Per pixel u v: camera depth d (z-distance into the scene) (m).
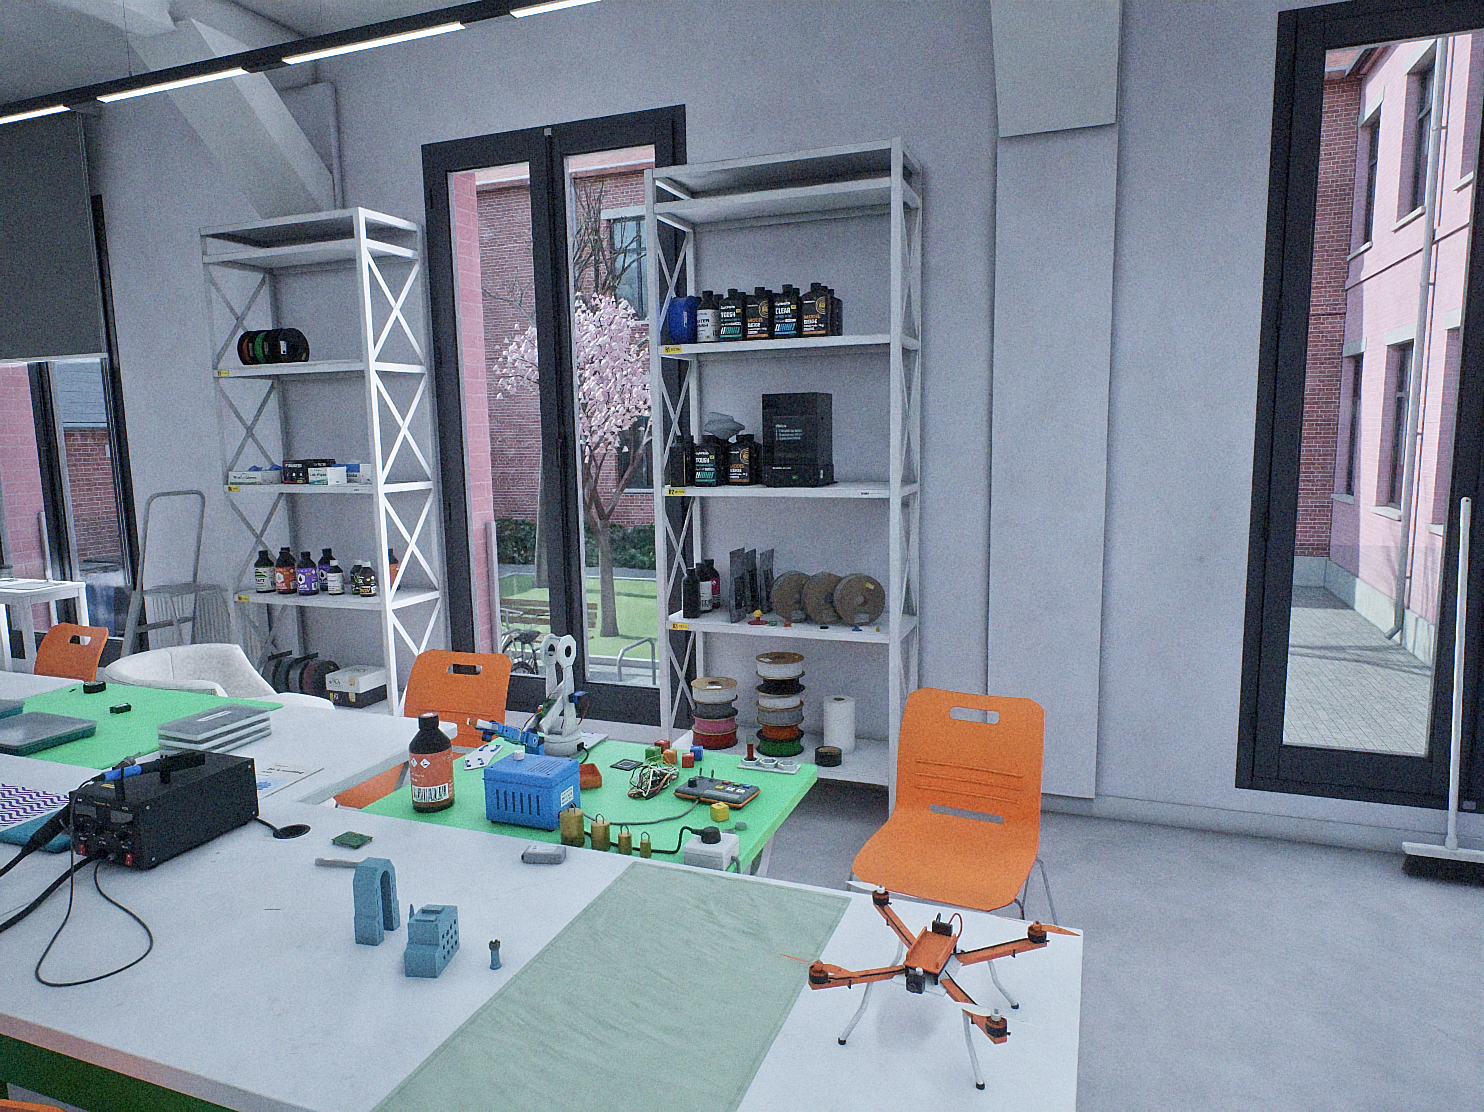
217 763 1.981
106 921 1.619
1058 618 3.715
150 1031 1.316
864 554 4.016
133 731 2.734
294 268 4.863
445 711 3.297
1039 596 3.730
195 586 5.120
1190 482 3.526
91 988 1.422
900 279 3.383
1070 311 3.551
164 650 3.843
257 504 5.225
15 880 1.777
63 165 5.285
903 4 3.666
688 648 4.198
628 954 1.484
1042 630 3.744
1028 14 3.158
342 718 2.821
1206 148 3.364
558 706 2.424
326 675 4.761
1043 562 3.708
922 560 3.929
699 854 1.806
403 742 2.590
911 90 3.697
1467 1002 2.560
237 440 5.215
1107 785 3.782
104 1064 1.294
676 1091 1.174
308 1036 1.298
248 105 4.231
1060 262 3.541
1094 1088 2.258
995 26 3.213
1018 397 3.659
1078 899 3.152
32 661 5.353
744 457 3.824
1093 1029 2.477
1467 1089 2.231
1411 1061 2.331
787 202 3.694
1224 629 3.552
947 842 2.586
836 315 3.709
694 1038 1.277
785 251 3.964
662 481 3.841
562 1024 1.312
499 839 1.914
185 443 5.360
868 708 4.101
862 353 3.904
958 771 2.669
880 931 1.539
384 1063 1.239
